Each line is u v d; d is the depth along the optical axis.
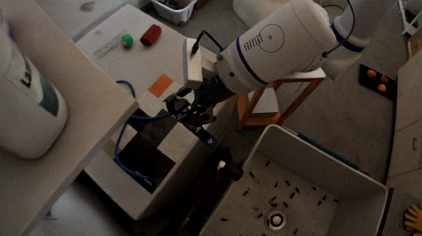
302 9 0.272
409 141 1.279
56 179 0.153
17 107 0.118
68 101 0.205
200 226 1.119
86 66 0.236
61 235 0.242
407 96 1.615
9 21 0.262
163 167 0.544
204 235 0.590
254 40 0.315
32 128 0.138
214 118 0.391
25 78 0.126
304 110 1.722
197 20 2.211
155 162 0.549
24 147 0.132
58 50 0.243
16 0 0.297
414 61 1.740
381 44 2.424
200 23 2.189
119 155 0.542
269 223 0.754
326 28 0.264
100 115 0.203
